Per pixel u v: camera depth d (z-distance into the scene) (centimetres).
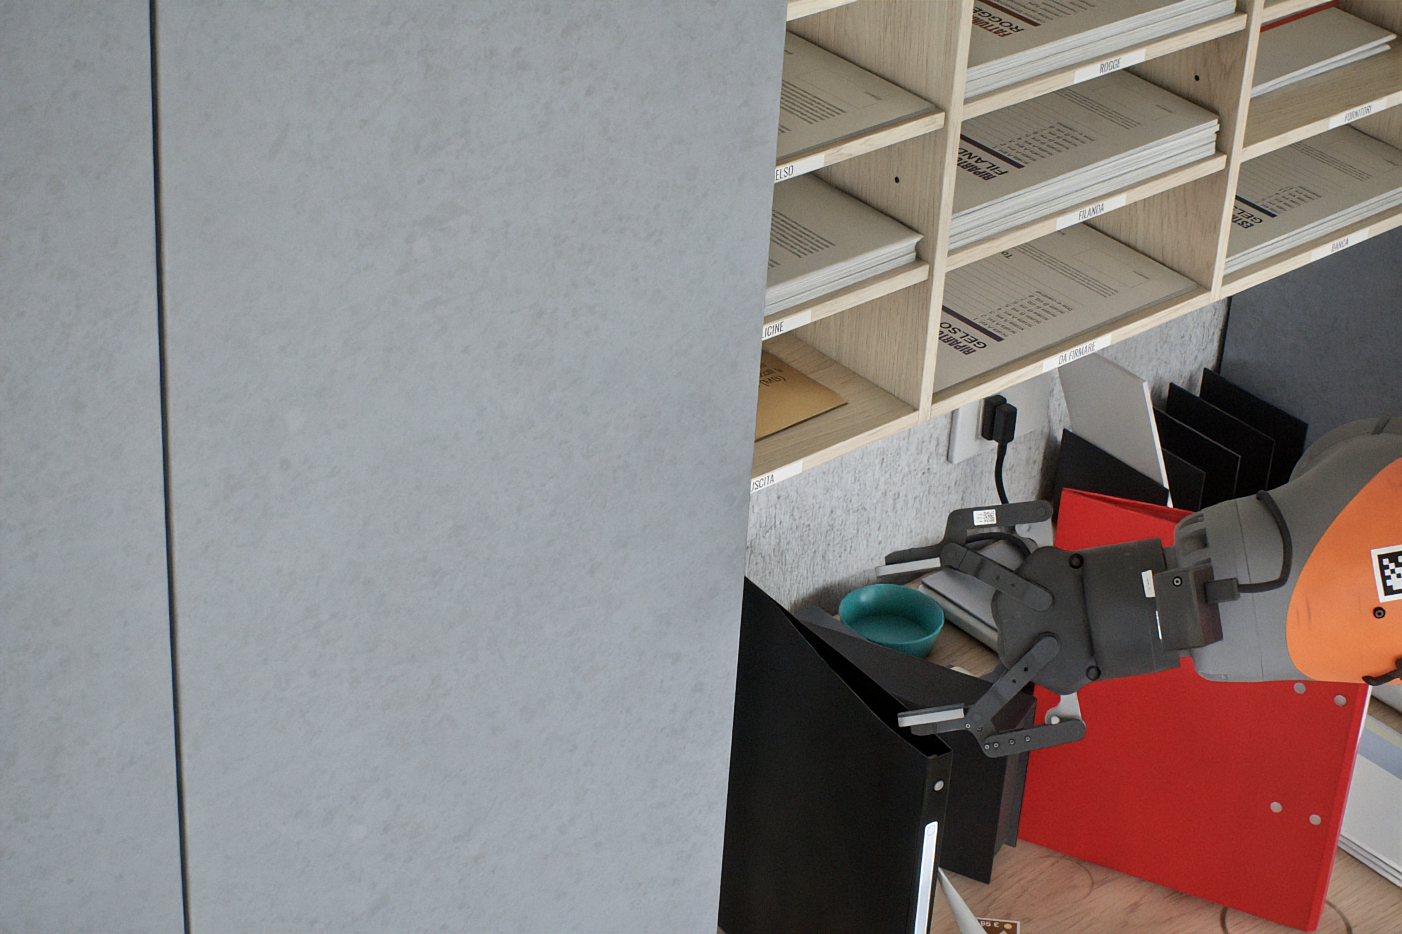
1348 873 238.6
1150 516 221.5
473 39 152.5
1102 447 271.8
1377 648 168.3
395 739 170.9
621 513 175.5
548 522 171.7
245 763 163.8
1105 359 261.3
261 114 145.5
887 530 267.2
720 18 163.5
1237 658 170.6
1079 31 216.8
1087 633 174.1
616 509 175.1
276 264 150.2
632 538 177.1
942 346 228.9
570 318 165.8
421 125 152.6
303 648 163.0
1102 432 269.9
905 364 220.9
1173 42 223.3
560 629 176.3
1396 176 256.2
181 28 140.1
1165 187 230.5
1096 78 237.4
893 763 199.9
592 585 176.5
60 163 138.8
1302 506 170.0
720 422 177.9
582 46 157.7
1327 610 167.9
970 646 262.5
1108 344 233.5
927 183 213.2
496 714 175.8
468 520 167.3
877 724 200.4
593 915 190.1
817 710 207.6
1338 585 167.5
